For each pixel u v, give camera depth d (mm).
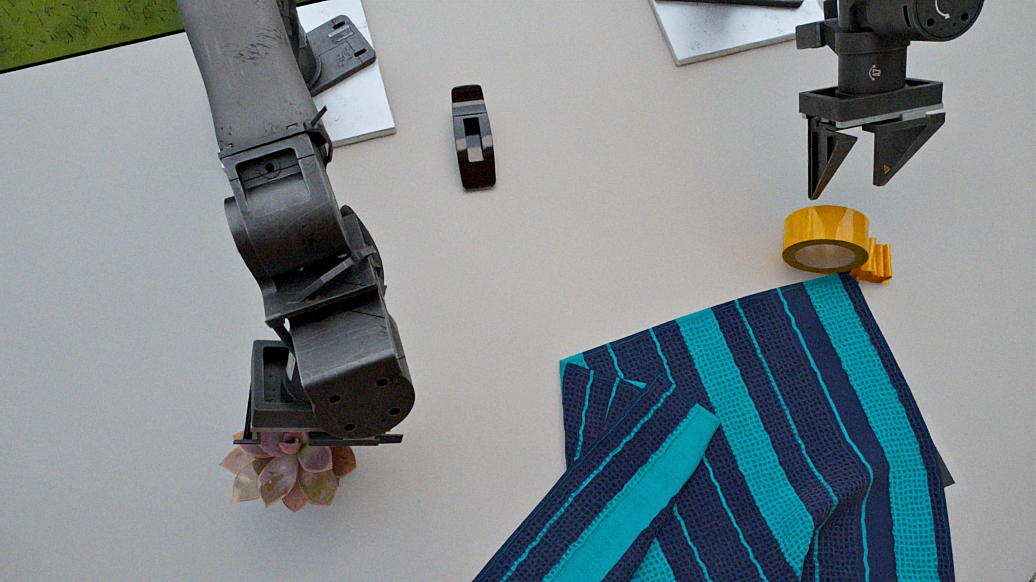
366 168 839
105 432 736
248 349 767
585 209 826
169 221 814
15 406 743
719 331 777
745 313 784
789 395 755
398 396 445
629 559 683
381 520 712
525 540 704
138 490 718
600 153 850
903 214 829
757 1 902
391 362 425
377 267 514
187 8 415
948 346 778
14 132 849
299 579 693
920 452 737
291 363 521
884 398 756
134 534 704
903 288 799
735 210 828
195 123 856
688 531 710
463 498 720
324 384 419
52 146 844
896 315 789
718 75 888
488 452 735
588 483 708
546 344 773
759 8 907
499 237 813
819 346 773
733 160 849
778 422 746
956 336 782
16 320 773
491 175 818
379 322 440
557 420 746
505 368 764
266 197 419
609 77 885
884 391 758
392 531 708
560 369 752
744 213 827
